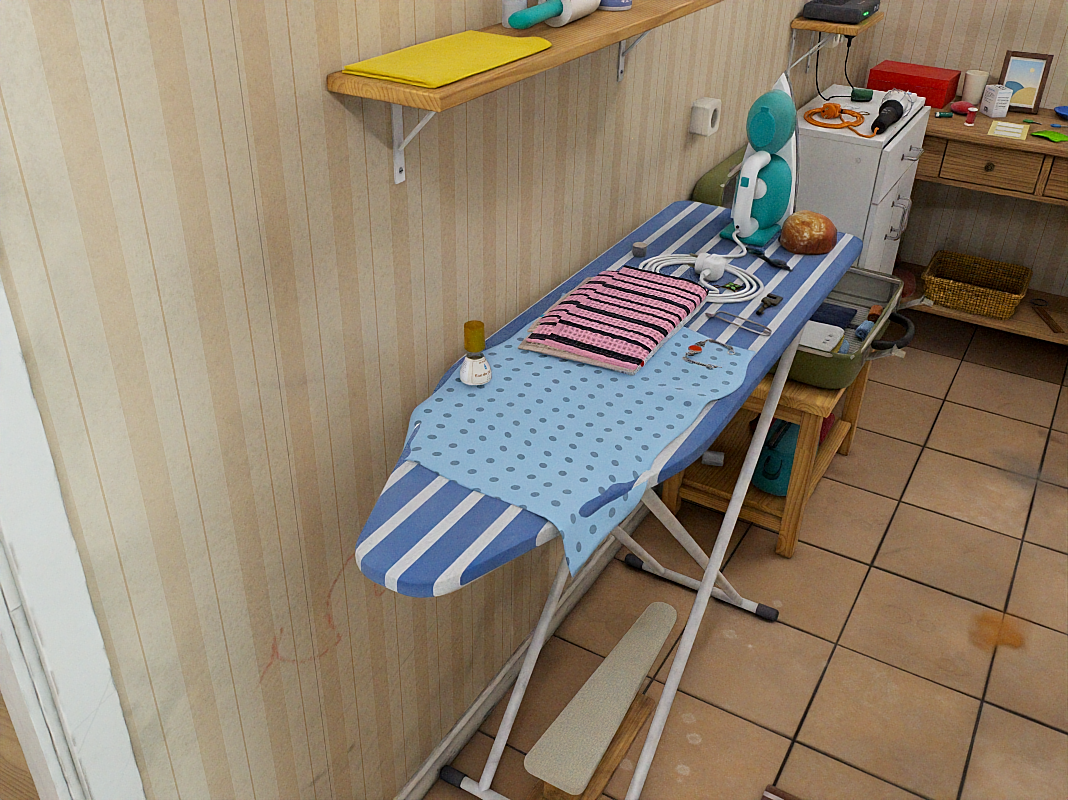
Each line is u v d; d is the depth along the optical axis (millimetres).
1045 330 3050
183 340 990
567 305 1483
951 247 3434
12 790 1793
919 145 2828
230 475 1108
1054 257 3282
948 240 3429
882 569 2365
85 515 945
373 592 1456
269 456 1158
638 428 1248
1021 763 1899
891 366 3219
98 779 1046
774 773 1863
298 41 1011
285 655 1303
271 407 1136
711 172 2145
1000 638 2180
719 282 1634
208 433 1058
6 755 1856
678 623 2194
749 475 1754
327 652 1392
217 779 1250
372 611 1469
